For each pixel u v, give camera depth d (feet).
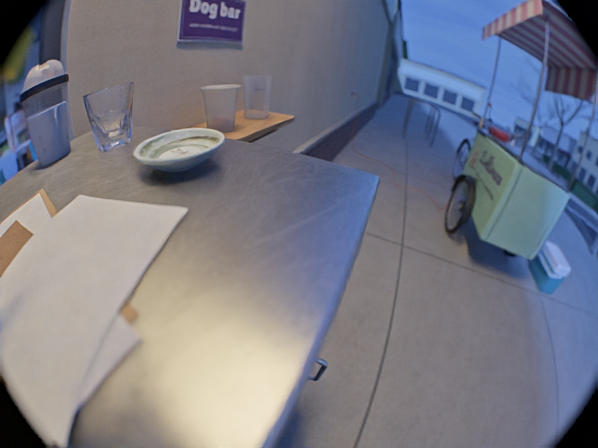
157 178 0.636
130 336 0.258
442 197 8.040
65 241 0.359
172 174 0.661
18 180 0.570
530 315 3.745
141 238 0.421
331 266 0.438
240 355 0.285
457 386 2.717
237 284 0.382
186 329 0.301
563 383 1.924
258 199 0.592
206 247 0.440
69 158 0.756
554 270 3.904
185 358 0.265
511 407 2.084
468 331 3.599
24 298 0.211
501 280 4.744
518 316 3.771
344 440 2.188
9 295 0.192
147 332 0.280
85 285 0.295
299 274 0.415
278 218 0.538
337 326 3.705
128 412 0.176
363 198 0.652
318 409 2.567
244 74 2.829
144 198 0.547
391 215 6.567
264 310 0.349
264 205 0.573
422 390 2.752
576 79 2.077
